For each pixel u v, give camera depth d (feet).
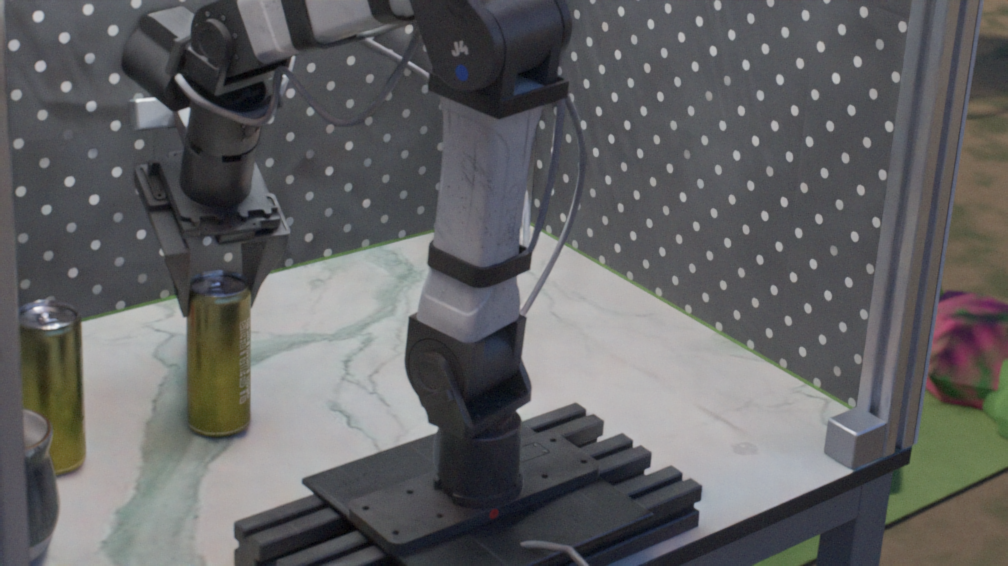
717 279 6.068
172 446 5.166
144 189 5.059
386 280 6.251
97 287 5.777
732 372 5.876
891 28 5.306
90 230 5.694
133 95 5.643
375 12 4.412
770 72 5.704
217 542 4.762
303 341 5.801
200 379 5.151
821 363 5.779
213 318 5.077
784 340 5.885
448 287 4.534
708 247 6.071
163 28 4.874
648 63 6.120
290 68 4.997
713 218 6.026
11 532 3.516
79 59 5.482
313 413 5.402
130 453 5.112
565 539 4.650
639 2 6.096
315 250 6.308
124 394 5.401
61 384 4.875
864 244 5.545
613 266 6.461
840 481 5.353
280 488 5.021
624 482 5.110
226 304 5.073
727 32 5.812
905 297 5.281
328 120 4.680
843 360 5.704
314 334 5.850
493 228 4.448
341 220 6.342
